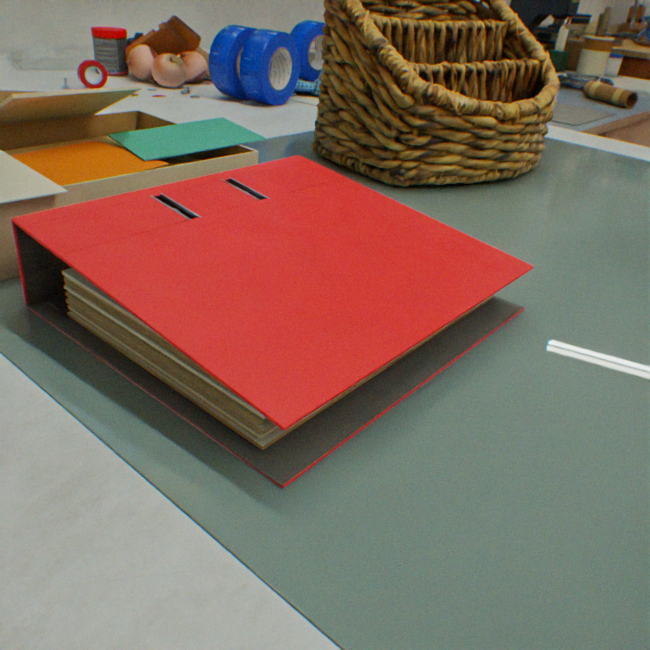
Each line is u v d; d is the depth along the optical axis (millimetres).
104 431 382
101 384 423
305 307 434
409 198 830
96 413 396
